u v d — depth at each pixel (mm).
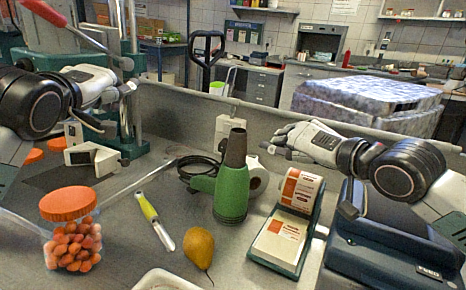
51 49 620
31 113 302
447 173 392
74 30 600
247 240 653
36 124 313
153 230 655
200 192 807
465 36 3110
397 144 421
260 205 778
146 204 698
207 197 788
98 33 708
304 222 672
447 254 445
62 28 618
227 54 4236
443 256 446
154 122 1116
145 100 1100
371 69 3167
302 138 497
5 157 300
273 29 3896
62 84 376
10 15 895
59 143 965
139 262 573
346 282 467
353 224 491
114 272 549
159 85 1009
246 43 4098
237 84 4329
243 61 4031
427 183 374
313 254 636
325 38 3583
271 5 3563
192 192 788
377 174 407
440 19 2989
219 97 920
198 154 1023
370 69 3170
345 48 3593
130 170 840
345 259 453
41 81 307
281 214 689
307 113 1900
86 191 532
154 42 4114
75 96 384
